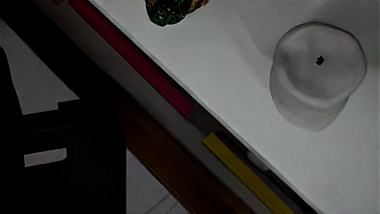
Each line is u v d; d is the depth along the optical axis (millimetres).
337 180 691
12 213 241
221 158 1056
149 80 1101
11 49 867
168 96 1099
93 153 238
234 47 720
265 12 728
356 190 689
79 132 232
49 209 244
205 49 719
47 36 1541
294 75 641
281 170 693
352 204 686
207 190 1471
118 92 1515
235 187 1109
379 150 698
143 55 1111
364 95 709
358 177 692
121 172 246
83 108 251
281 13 728
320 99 637
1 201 254
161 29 724
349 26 725
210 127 1129
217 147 1058
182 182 1475
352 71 637
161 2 688
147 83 1144
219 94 709
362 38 722
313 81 641
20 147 228
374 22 726
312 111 667
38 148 230
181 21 726
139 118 1503
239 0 730
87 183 243
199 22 725
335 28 650
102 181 245
